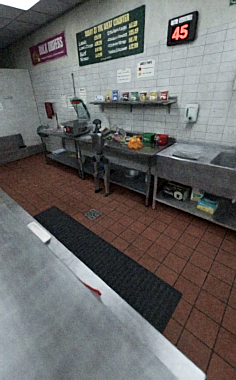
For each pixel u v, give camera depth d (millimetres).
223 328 1336
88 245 2135
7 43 4885
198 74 2186
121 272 1792
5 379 268
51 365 279
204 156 2133
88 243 2163
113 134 3487
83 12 2980
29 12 3177
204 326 1354
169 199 2563
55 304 360
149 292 1600
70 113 4264
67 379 264
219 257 1882
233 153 2162
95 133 2655
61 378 266
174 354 615
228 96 2065
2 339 313
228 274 1709
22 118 5070
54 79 4198
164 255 1947
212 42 1983
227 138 2229
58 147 5291
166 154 2280
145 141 2787
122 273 1782
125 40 2647
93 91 3488
